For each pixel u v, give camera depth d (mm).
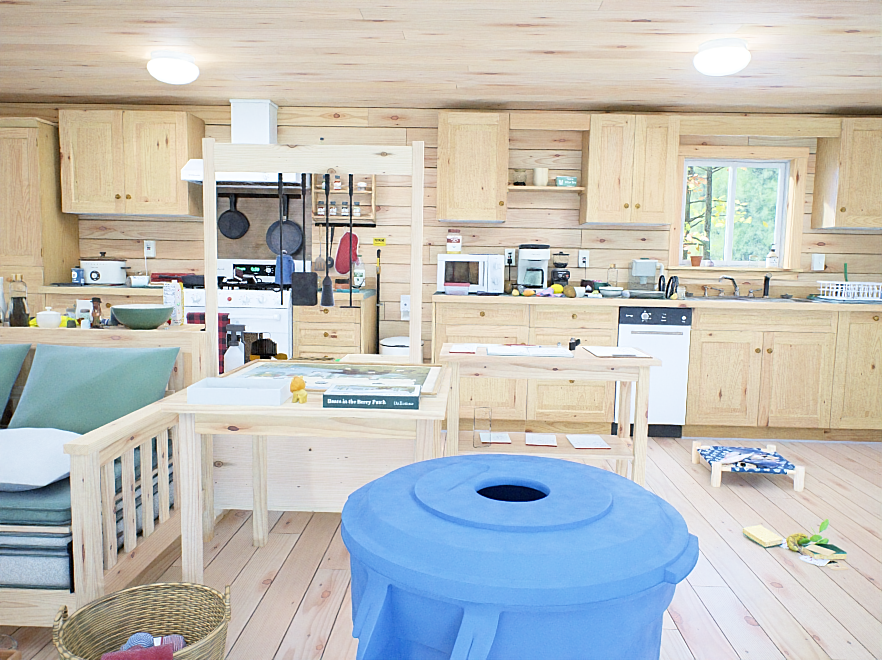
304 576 2471
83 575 1894
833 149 4564
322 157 2727
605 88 4195
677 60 3584
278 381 2108
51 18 3129
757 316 4359
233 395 1949
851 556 2735
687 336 4366
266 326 4369
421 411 1924
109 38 3406
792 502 3343
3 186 4545
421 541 1000
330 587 2393
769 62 3587
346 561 2599
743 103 4515
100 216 4996
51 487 2045
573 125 4534
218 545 2719
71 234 4918
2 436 2139
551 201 4885
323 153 2725
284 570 2515
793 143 4792
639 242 4896
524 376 2783
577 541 1001
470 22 3070
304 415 1936
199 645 1610
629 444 2980
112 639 1827
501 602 917
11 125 4510
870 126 4456
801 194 4810
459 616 948
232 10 2979
